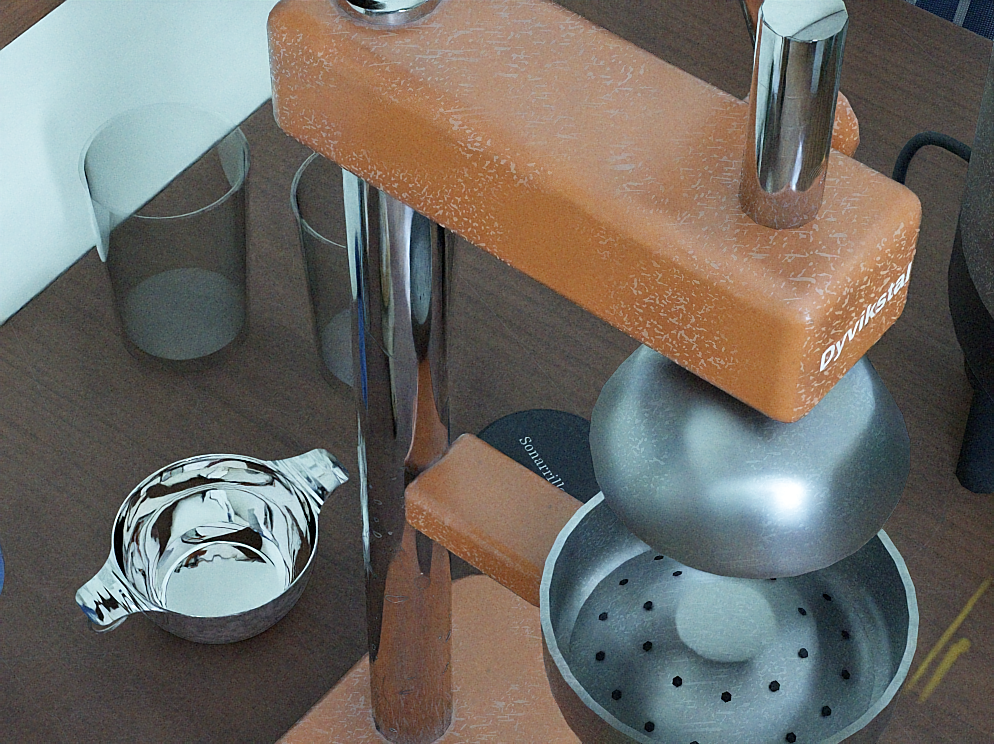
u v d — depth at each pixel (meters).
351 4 0.713
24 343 1.164
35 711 1.032
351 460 1.119
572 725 0.801
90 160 1.173
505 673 1.016
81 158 1.166
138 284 1.188
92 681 1.042
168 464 1.117
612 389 0.741
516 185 0.689
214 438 1.127
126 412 1.137
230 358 1.158
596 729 0.784
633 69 0.702
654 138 0.684
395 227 0.775
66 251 1.191
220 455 1.071
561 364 1.157
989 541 1.091
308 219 1.217
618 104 0.693
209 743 1.022
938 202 1.227
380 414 0.844
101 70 1.147
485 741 0.995
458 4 0.720
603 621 0.828
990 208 0.983
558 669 0.788
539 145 0.683
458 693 1.010
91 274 1.192
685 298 0.670
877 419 0.719
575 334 1.169
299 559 1.072
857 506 0.715
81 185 1.176
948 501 1.106
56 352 1.160
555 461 1.089
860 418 0.713
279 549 1.082
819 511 0.709
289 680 1.042
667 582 0.827
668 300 0.675
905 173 1.125
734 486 0.704
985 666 1.049
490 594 1.042
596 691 0.814
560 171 0.678
